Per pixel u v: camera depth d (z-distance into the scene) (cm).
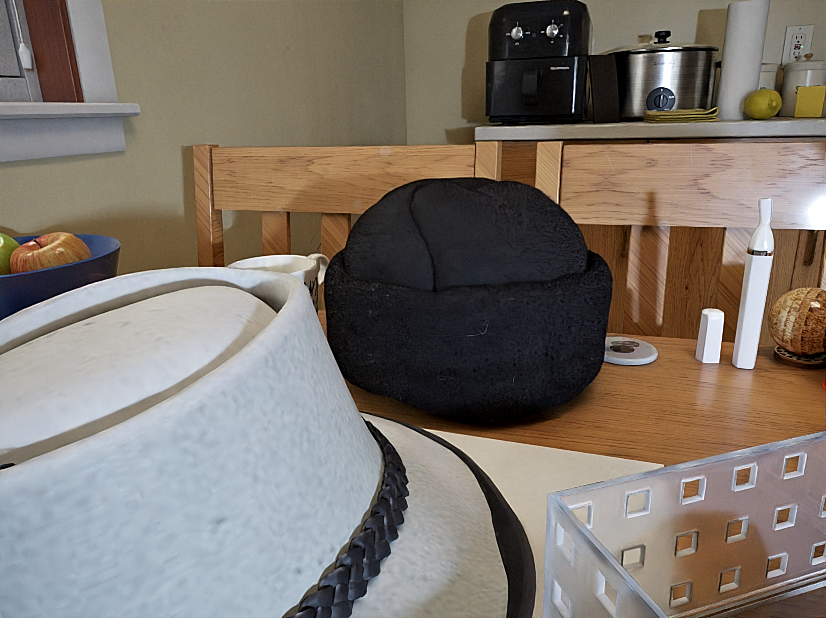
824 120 137.9
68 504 16.4
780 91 178.8
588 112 196.6
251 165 80.8
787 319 48.2
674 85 161.3
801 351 48.4
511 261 39.3
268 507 20.9
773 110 147.0
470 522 29.5
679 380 47.4
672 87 161.6
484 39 202.2
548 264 40.2
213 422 19.3
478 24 201.4
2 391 18.4
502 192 43.5
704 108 164.6
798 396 44.3
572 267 41.7
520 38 159.0
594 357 42.8
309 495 22.5
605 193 64.2
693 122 146.9
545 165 65.1
